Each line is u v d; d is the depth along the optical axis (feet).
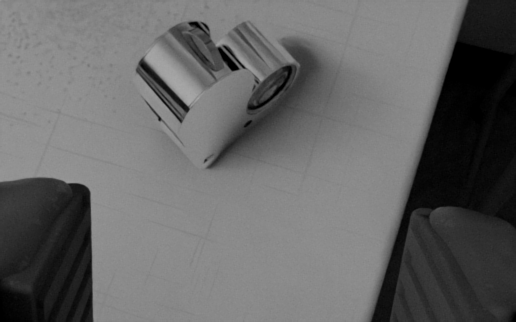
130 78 0.945
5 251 0.277
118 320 0.885
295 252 0.890
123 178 0.920
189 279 0.890
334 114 0.922
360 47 0.937
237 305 0.881
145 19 0.960
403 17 0.942
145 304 0.887
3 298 0.265
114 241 0.905
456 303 0.288
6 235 0.288
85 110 0.940
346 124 0.918
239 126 0.895
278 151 0.916
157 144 0.926
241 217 0.902
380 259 0.884
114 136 0.931
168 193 0.913
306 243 0.891
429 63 0.928
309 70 0.935
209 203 0.908
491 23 3.523
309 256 0.888
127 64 0.949
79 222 0.323
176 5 0.962
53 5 0.971
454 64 3.911
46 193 0.318
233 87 0.791
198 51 0.767
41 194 0.317
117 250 0.902
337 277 0.881
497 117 4.011
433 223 0.334
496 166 3.958
